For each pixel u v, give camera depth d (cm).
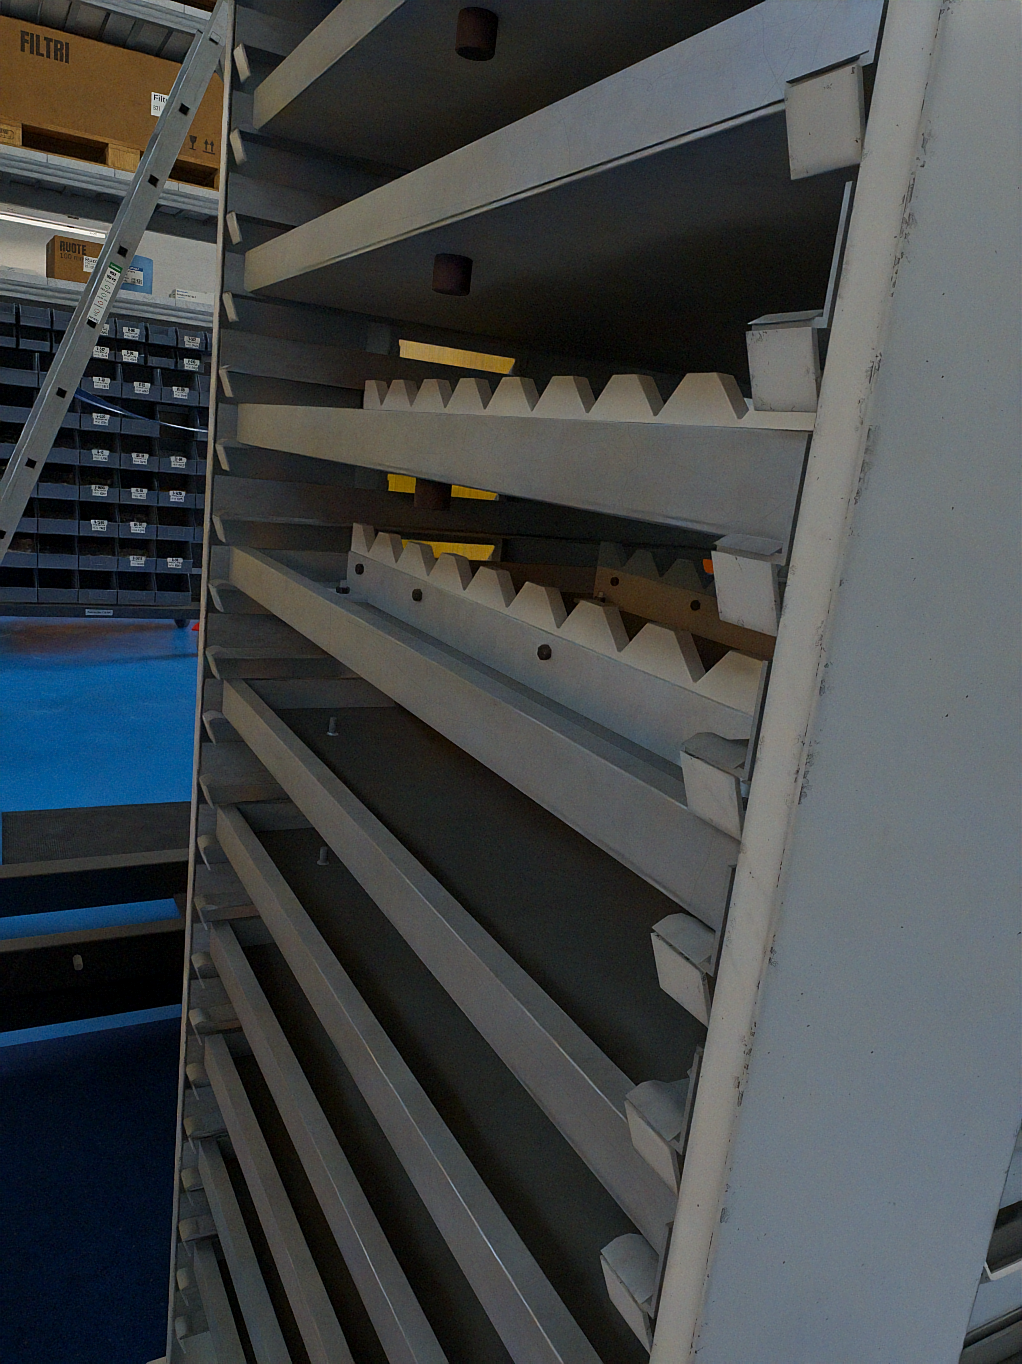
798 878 19.7
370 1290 43.3
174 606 425.9
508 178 31.7
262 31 58.9
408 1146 39.4
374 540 63.6
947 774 21.1
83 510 411.2
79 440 387.6
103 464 389.3
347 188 64.9
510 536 72.8
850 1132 22.6
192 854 70.1
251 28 58.5
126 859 193.2
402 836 49.4
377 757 61.1
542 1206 38.4
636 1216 26.0
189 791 267.2
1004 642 20.9
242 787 71.7
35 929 189.1
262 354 63.4
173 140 310.2
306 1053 60.9
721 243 33.5
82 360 311.6
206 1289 73.1
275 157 62.4
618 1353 32.4
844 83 18.2
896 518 18.5
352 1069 45.1
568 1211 38.3
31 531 383.3
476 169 33.7
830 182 25.5
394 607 58.2
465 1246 35.0
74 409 395.3
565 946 40.1
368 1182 51.0
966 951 23.0
